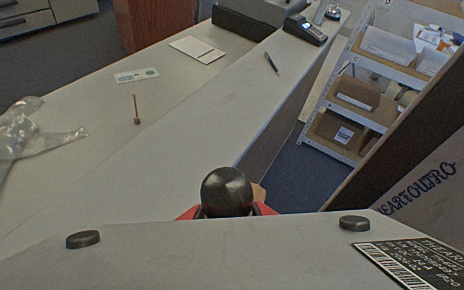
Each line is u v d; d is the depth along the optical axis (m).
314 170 1.940
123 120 0.765
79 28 2.753
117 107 0.798
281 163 1.930
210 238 0.051
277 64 0.814
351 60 1.501
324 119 1.924
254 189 0.169
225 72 0.729
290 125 1.611
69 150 0.662
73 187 0.417
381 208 0.113
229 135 0.560
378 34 1.524
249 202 0.114
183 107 0.597
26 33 2.426
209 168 0.491
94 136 0.706
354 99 1.717
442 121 0.083
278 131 1.151
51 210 0.386
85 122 0.735
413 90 3.124
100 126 0.734
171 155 0.496
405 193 0.102
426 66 1.403
